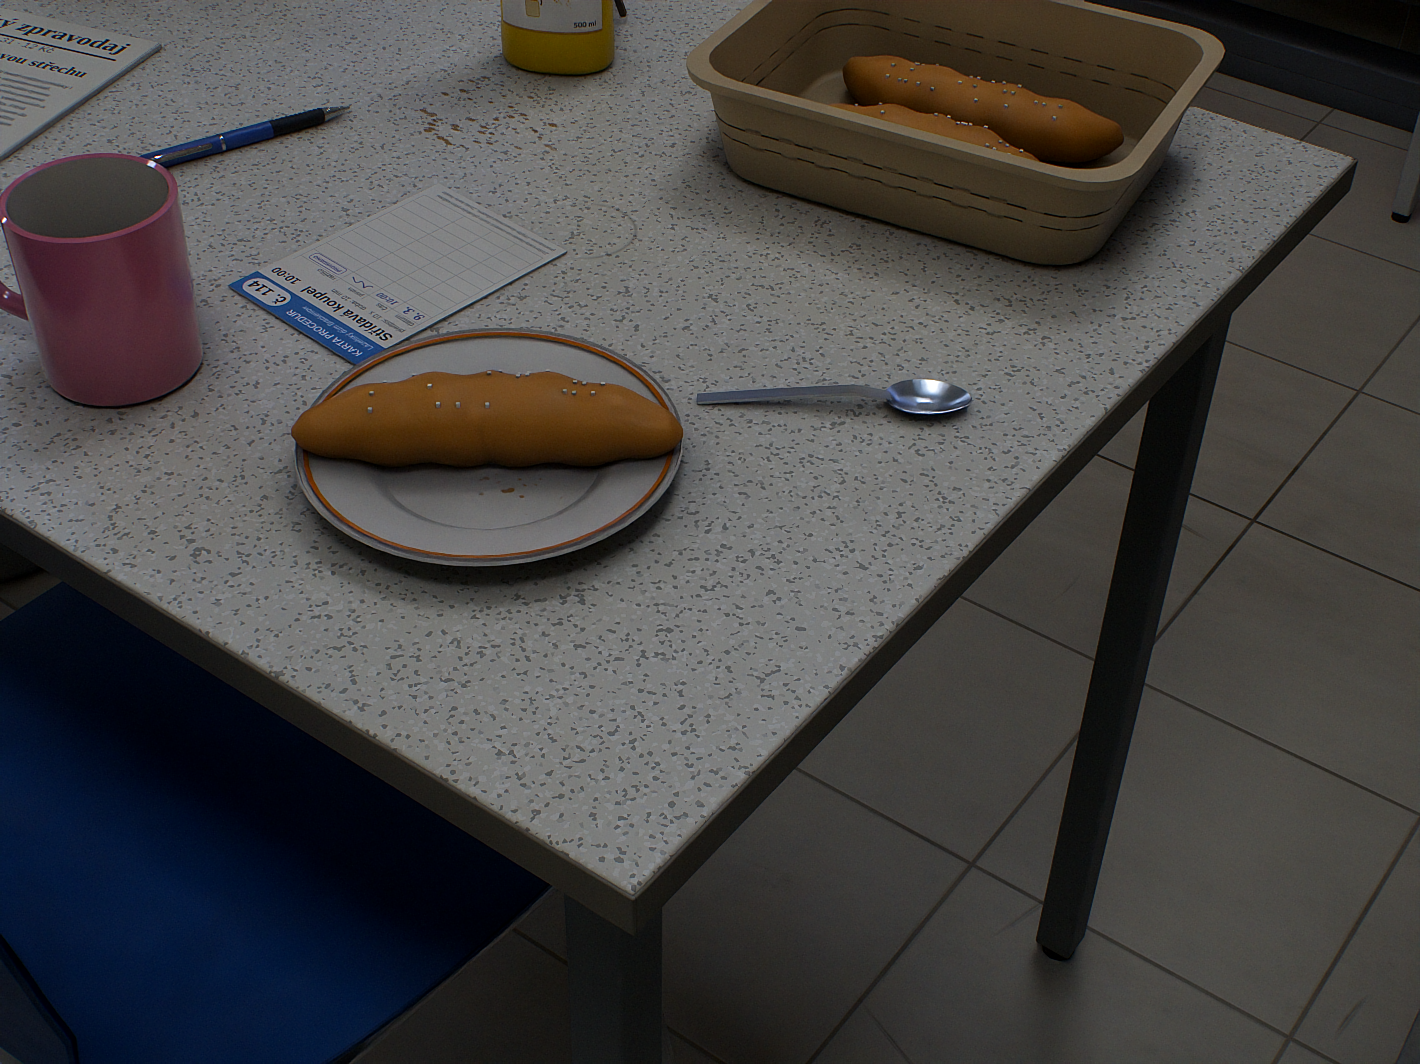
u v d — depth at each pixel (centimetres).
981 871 167.2
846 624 81.2
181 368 92.6
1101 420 92.8
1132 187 103.5
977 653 188.3
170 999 102.7
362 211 106.4
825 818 171.6
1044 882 166.4
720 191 108.7
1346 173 112.0
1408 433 217.1
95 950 105.4
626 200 107.8
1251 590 196.1
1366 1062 152.8
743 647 80.1
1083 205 98.9
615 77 119.2
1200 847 169.7
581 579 83.2
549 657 79.4
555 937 161.0
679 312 99.2
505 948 160.0
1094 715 141.2
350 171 109.7
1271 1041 154.2
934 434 91.6
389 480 87.4
